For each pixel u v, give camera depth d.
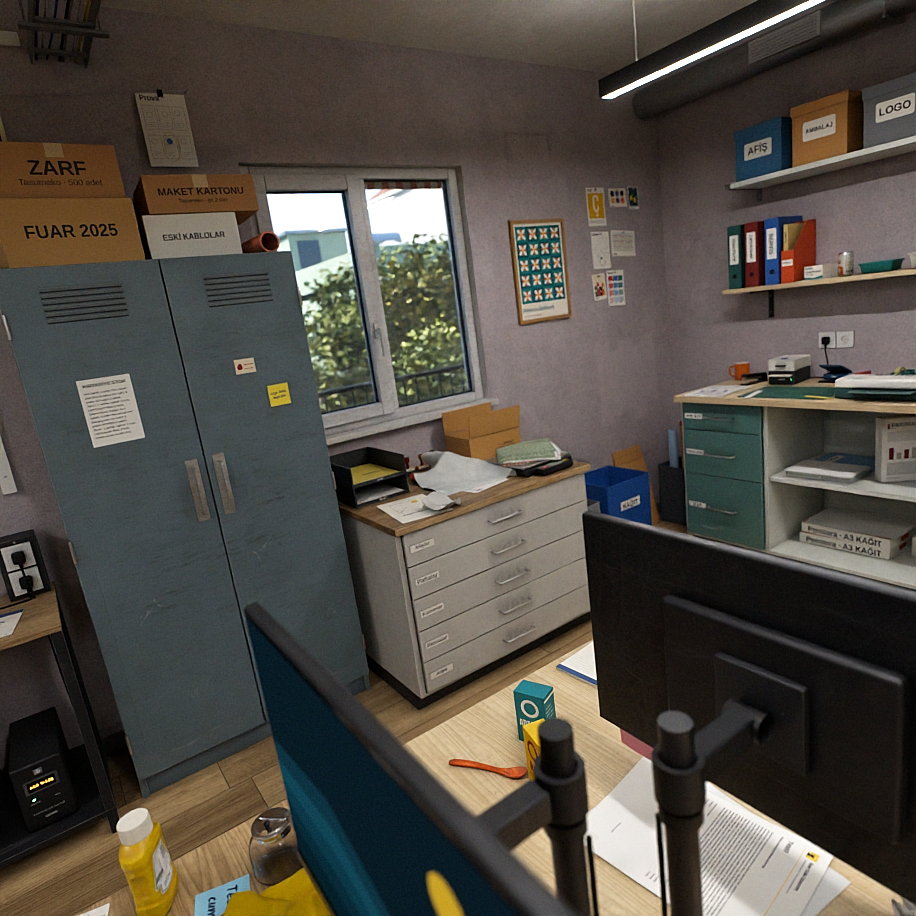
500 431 3.031
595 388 3.809
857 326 3.210
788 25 2.929
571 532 2.779
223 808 2.108
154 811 2.137
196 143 2.414
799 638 0.637
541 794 0.547
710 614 0.703
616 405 3.933
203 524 2.188
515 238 3.318
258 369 2.233
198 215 2.144
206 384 2.140
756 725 0.631
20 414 2.199
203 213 2.151
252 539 2.291
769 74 3.265
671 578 0.757
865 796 0.598
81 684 2.362
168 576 2.141
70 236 1.930
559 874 0.585
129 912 0.901
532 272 3.410
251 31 2.479
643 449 4.131
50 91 2.141
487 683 2.606
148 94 2.280
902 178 2.908
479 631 2.543
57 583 2.322
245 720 2.358
